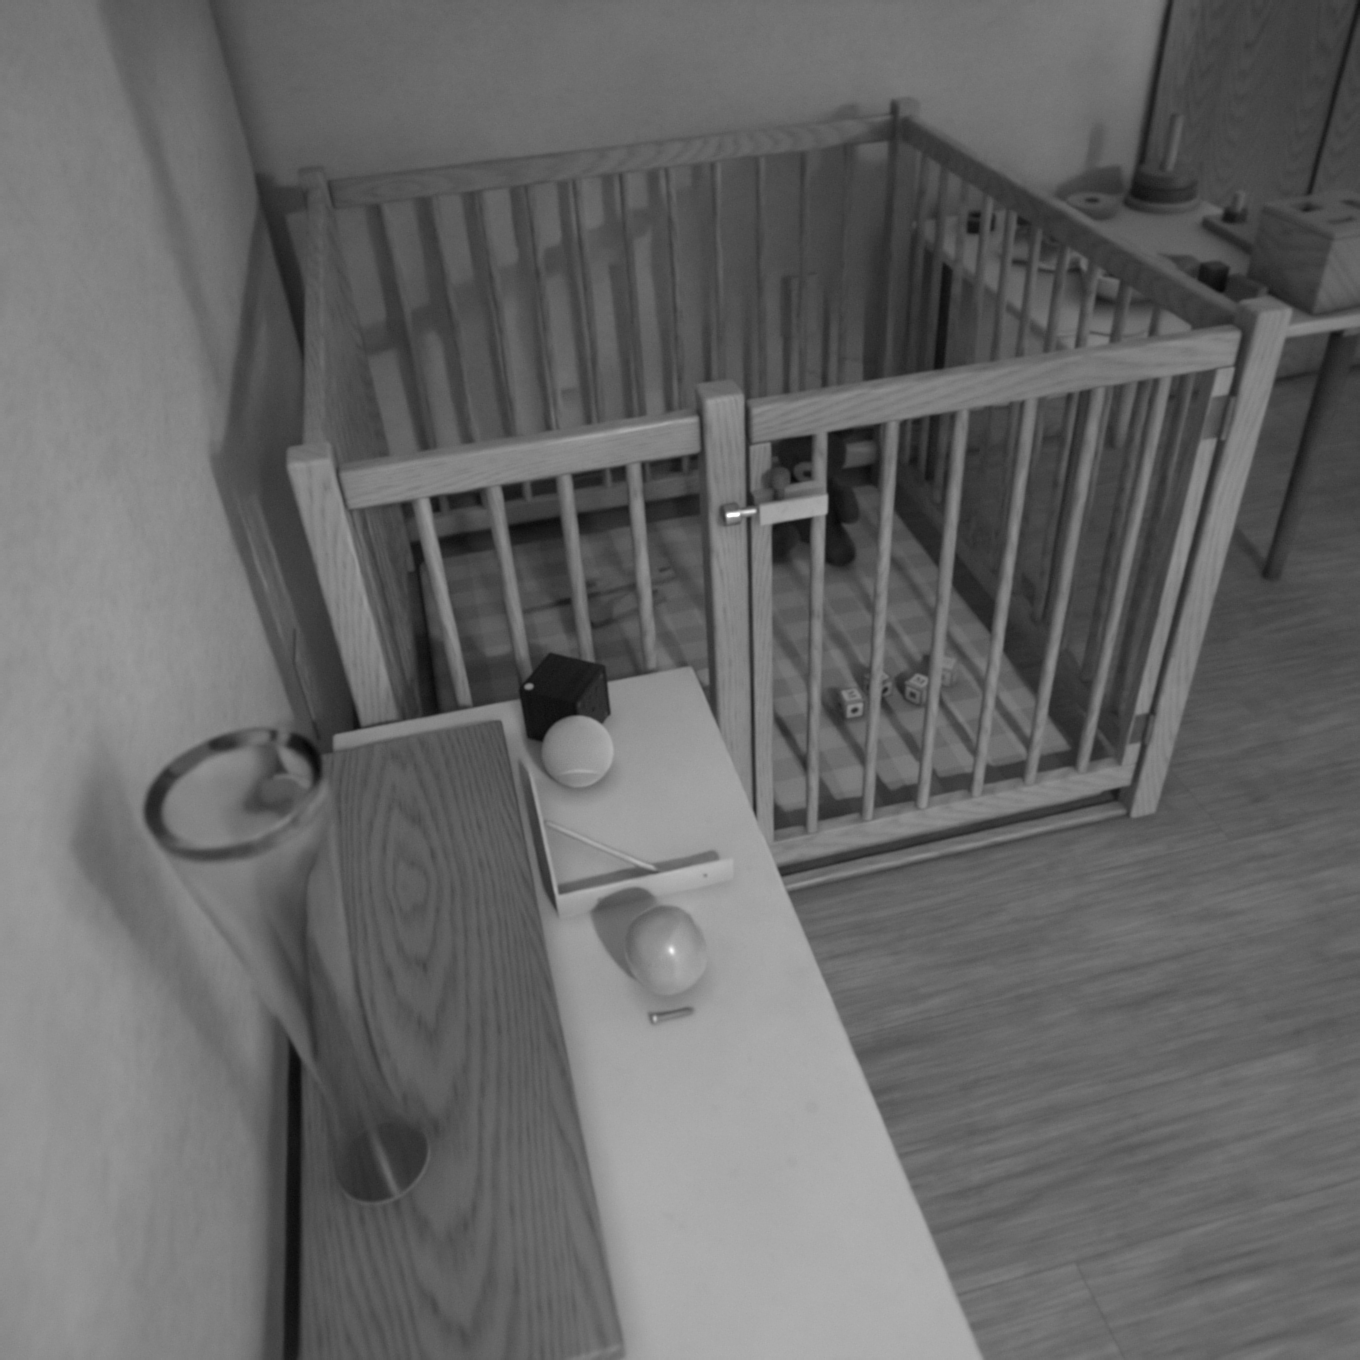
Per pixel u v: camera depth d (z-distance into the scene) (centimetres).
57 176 76.4
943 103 205.6
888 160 201.1
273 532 135.8
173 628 83.5
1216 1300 113.7
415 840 103.6
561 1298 72.4
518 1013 88.9
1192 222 205.9
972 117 208.3
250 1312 70.6
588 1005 91.3
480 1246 75.2
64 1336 46.3
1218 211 209.7
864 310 225.3
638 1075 86.3
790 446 203.6
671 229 197.5
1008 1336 112.2
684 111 196.0
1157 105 213.5
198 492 100.2
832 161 206.9
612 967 94.0
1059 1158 125.8
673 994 91.7
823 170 207.5
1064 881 155.7
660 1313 73.1
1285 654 190.5
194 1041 70.0
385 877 100.4
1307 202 175.4
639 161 189.3
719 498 116.6
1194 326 131.2
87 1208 50.7
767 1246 76.0
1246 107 227.4
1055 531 174.0
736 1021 89.5
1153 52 209.2
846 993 143.6
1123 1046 136.0
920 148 190.2
